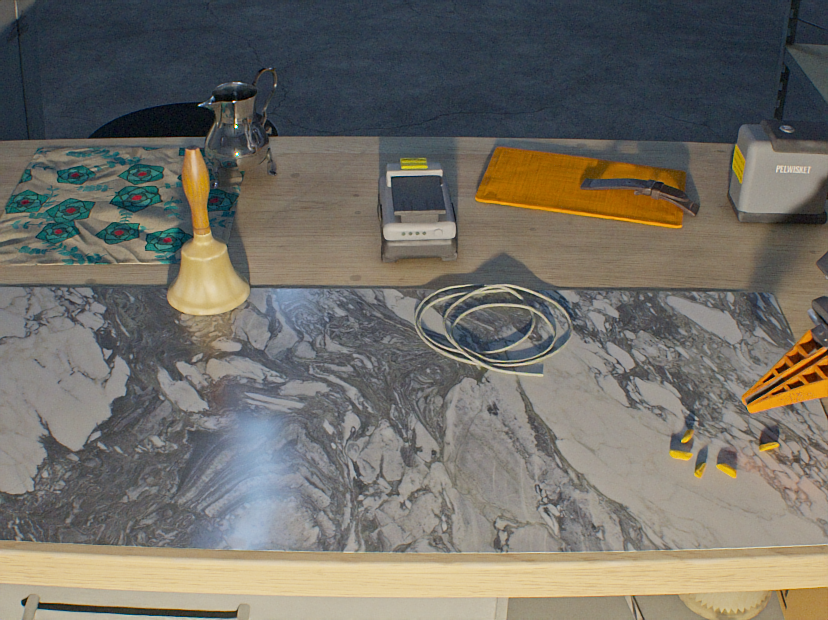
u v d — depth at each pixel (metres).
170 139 1.419
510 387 1.009
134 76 3.888
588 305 1.117
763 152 1.208
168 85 3.817
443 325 1.082
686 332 1.080
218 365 1.031
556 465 0.925
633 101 3.736
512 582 0.845
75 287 1.137
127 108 3.663
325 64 3.964
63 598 0.911
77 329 1.075
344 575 0.841
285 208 1.273
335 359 1.041
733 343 1.066
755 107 3.729
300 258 1.186
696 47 4.176
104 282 1.145
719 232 1.240
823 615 1.149
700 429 0.962
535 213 1.268
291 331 1.076
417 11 4.430
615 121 3.600
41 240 1.212
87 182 1.323
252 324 1.085
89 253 1.190
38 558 0.835
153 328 1.078
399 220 1.160
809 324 1.095
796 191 1.234
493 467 0.922
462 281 1.152
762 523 0.866
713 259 1.193
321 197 1.294
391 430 0.960
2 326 1.077
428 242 1.164
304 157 1.377
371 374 1.023
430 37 4.190
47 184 1.320
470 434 0.956
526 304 1.113
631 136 3.511
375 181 1.326
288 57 4.019
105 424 0.960
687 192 1.316
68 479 0.901
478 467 0.922
